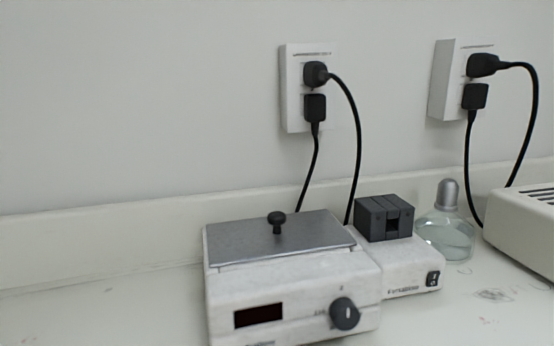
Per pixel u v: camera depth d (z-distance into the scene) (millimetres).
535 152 657
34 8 418
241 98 500
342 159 568
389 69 541
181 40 460
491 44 520
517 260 483
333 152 561
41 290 463
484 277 464
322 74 422
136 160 492
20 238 455
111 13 435
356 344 362
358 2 500
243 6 466
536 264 456
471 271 476
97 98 458
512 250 486
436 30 540
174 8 448
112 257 490
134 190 504
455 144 612
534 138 646
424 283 420
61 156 469
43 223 456
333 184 540
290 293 329
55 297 449
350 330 361
